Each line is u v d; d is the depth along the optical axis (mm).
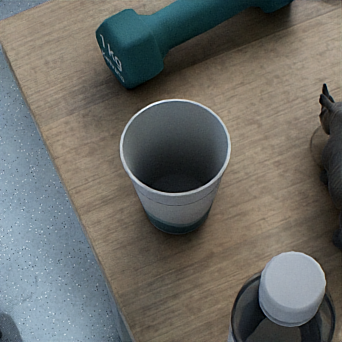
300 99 671
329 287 610
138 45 648
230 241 634
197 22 669
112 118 688
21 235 1491
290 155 653
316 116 663
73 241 1473
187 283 626
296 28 697
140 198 609
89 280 1442
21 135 1567
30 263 1469
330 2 703
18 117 1583
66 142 685
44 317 1429
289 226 632
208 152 614
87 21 728
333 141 598
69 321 1420
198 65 696
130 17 656
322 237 625
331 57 682
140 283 632
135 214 653
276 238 630
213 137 596
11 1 1691
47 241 1480
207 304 618
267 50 692
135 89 695
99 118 689
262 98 676
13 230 1497
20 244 1485
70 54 717
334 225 627
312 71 679
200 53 700
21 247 1482
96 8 732
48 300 1439
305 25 697
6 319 1437
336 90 669
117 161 672
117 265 639
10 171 1542
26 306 1440
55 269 1458
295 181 645
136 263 638
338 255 618
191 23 668
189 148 626
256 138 663
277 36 696
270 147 658
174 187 650
